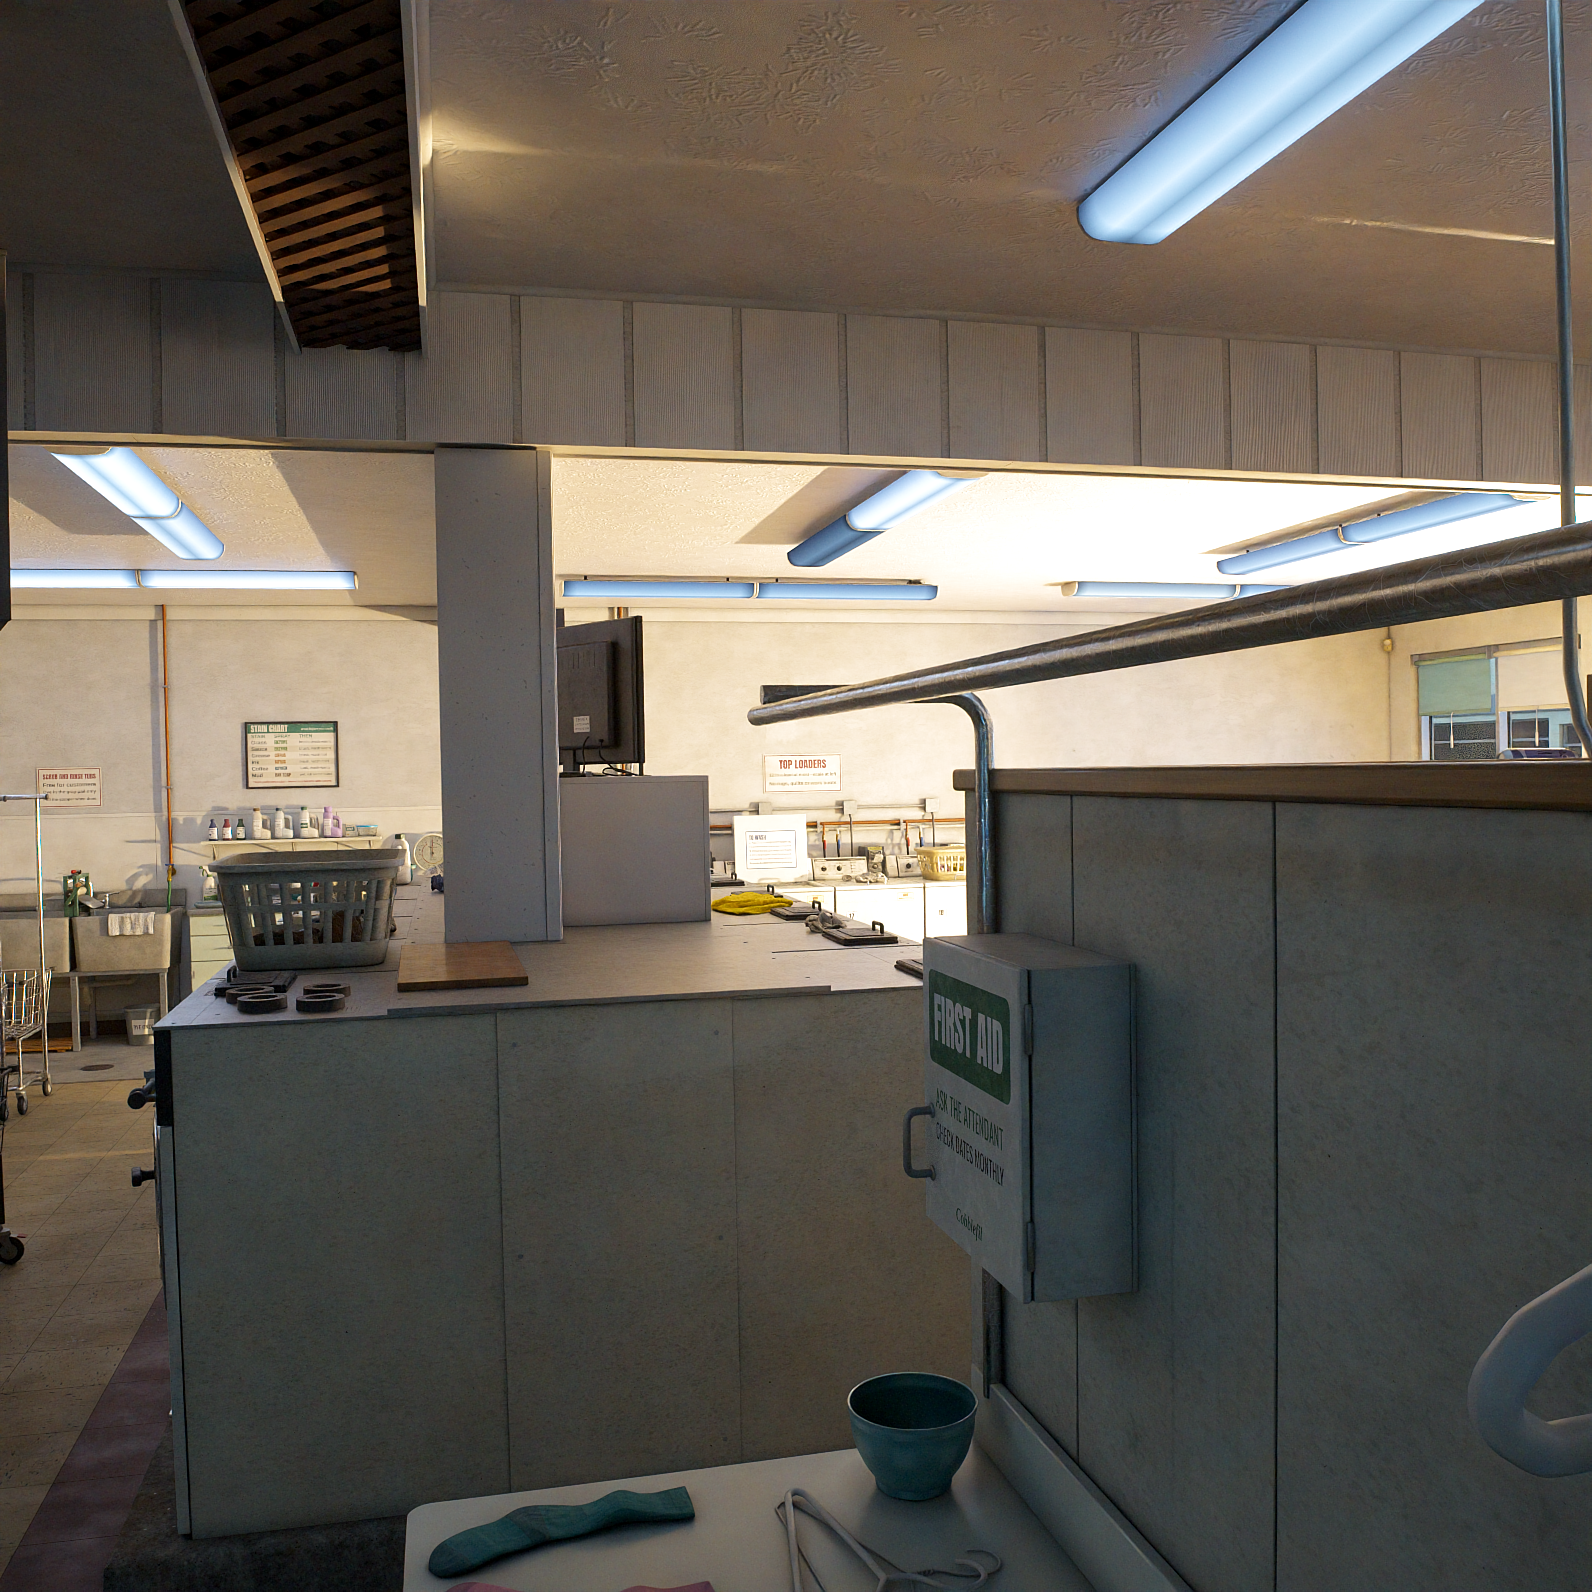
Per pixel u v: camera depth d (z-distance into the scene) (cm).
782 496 639.4
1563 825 88.1
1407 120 288.1
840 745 1100.7
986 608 1111.6
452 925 388.3
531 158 301.2
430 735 1027.9
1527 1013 91.4
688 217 336.0
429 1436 289.1
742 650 1081.2
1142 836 143.0
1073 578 939.9
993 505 670.6
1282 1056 119.3
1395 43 239.5
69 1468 356.8
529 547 391.3
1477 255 367.1
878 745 1108.0
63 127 279.1
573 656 459.9
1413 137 296.2
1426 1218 101.5
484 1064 290.5
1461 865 97.3
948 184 319.3
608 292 386.7
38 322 354.6
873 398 407.0
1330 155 305.2
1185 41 255.6
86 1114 743.7
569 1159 294.6
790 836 1059.7
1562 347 208.6
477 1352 291.2
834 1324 309.2
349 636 1013.2
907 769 1113.9
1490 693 1102.3
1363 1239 108.8
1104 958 148.9
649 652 1064.4
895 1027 311.3
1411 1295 103.3
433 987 308.5
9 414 353.5
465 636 387.7
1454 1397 98.7
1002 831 179.5
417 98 246.1
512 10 241.2
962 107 281.3
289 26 218.7
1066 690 1144.5
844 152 301.5
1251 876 123.5
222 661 993.2
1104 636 80.3
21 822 963.9
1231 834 126.5
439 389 378.5
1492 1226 94.9
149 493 544.0
